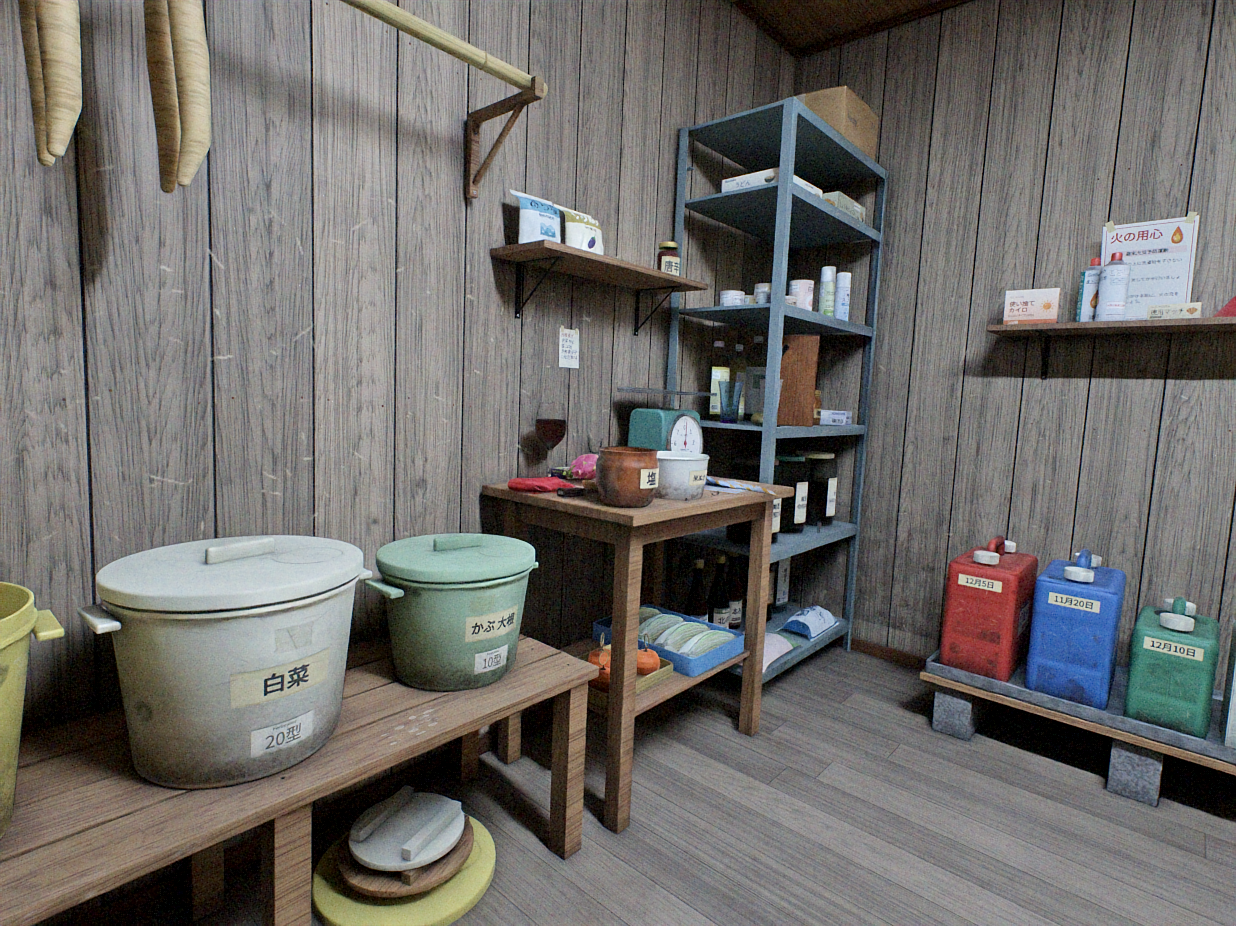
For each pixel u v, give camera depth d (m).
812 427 2.213
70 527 1.102
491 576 1.234
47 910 0.737
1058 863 1.477
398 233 1.489
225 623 0.898
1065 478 2.186
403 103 1.469
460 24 1.557
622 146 2.011
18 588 0.889
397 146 1.469
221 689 0.914
